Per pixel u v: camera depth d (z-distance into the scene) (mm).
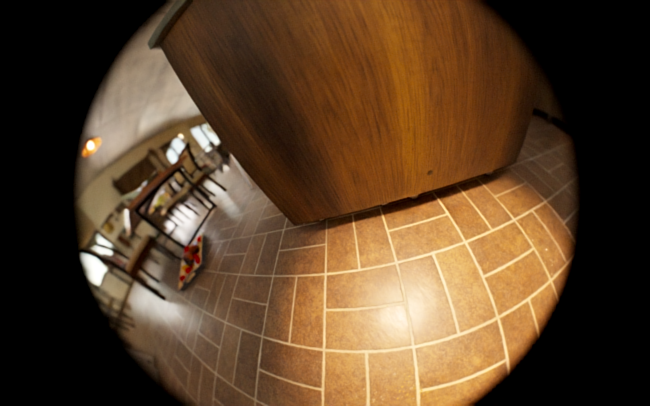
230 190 1759
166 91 1693
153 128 2420
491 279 226
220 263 750
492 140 273
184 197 1344
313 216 548
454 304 247
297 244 641
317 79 234
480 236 323
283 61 205
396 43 170
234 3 97
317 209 518
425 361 178
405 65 199
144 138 2325
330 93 255
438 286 304
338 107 276
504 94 168
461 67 169
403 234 474
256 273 599
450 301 258
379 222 555
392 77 221
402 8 113
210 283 649
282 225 781
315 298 430
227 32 141
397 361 208
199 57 163
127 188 2915
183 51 139
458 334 187
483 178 444
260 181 427
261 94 250
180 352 307
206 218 1380
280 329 375
